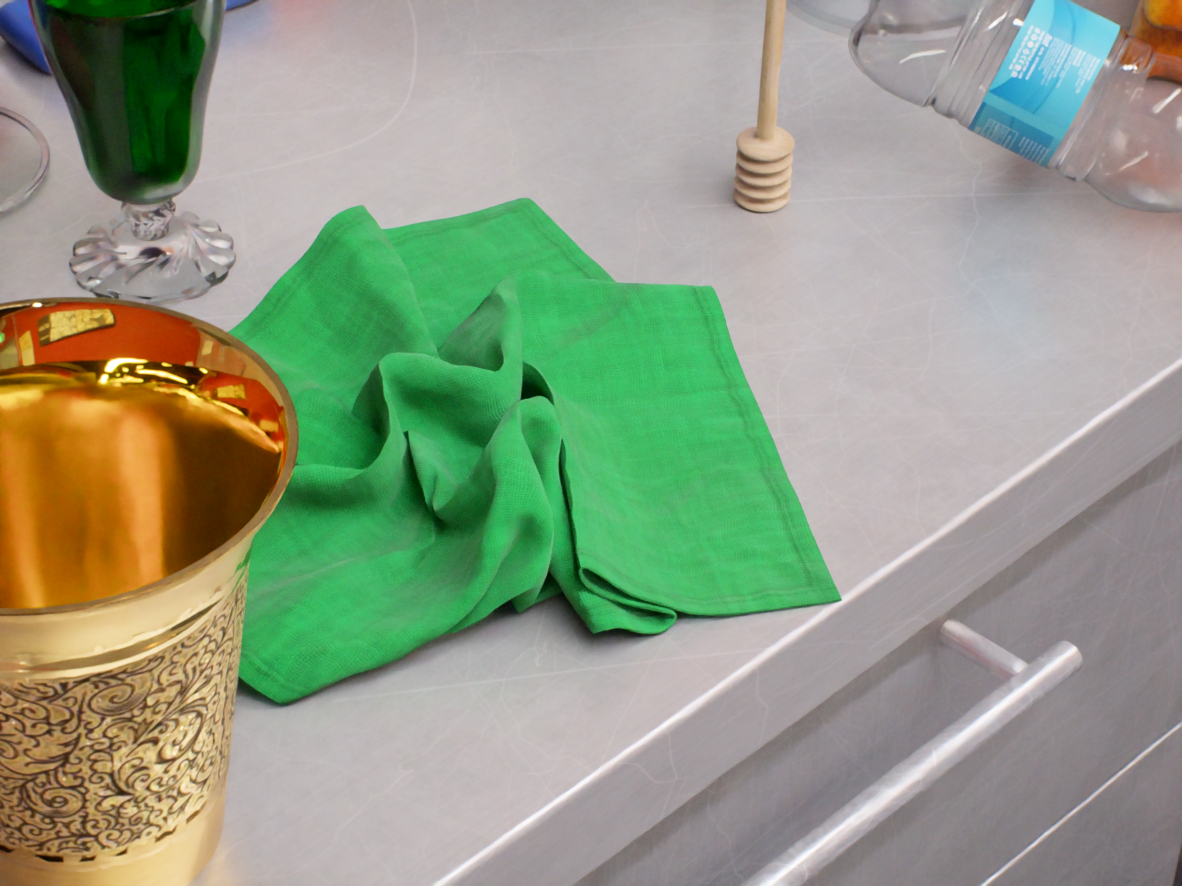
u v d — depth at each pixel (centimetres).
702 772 87.3
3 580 79.9
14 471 78.5
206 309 99.8
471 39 113.7
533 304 97.9
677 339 97.6
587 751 83.7
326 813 81.7
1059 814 117.2
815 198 105.6
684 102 110.4
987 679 106.2
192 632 72.2
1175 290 101.6
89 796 74.5
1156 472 108.5
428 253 102.2
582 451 91.7
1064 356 98.5
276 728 84.2
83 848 76.0
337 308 97.2
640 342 97.2
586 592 86.5
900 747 103.6
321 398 93.4
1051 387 97.2
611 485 91.5
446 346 95.9
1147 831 125.3
